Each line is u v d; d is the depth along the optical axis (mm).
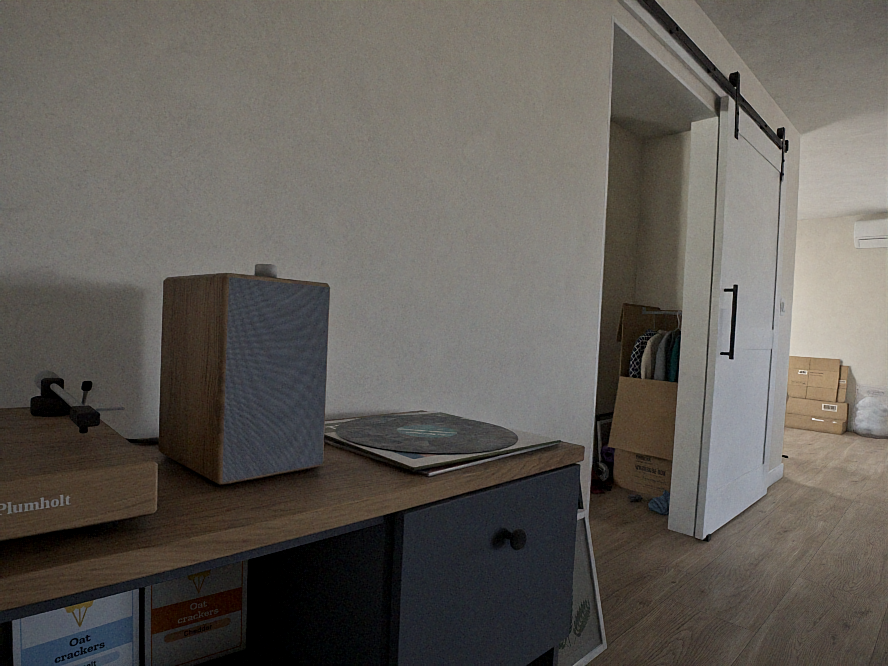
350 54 1047
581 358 1711
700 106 2367
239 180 908
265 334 592
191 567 456
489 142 1348
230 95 887
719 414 2503
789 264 3535
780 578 2093
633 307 3400
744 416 2816
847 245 5815
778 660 1539
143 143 799
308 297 631
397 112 1138
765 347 3003
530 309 1506
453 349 1298
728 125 2399
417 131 1180
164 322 667
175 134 830
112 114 767
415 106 1172
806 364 6074
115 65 764
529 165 1468
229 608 755
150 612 688
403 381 1192
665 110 3380
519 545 707
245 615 771
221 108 878
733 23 2369
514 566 750
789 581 2067
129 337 802
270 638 804
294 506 529
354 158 1068
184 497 535
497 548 720
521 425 1506
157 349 831
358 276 1092
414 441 795
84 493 408
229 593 754
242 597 767
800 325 6150
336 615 678
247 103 909
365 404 1122
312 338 638
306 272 1008
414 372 1213
